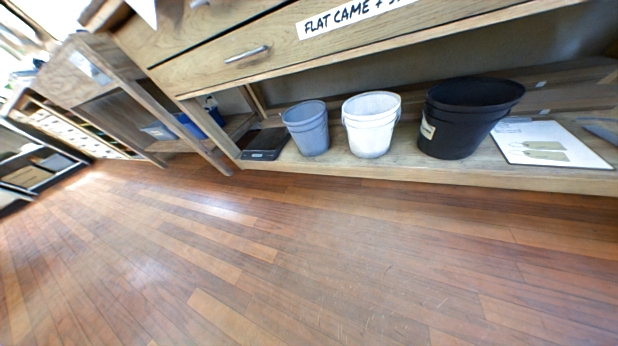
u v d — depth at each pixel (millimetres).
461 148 525
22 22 1360
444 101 602
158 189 1250
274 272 571
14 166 1972
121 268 772
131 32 511
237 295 549
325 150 816
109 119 1264
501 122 644
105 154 1880
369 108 719
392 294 446
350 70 934
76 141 1797
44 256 1009
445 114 474
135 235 922
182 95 683
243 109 1470
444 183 625
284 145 975
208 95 1458
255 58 455
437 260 474
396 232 560
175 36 476
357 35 346
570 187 477
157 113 732
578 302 354
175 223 905
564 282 380
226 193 981
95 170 2076
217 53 479
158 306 593
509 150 542
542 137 545
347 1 309
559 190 496
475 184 580
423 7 286
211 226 815
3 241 1310
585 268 387
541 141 534
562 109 595
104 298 678
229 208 876
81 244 997
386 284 465
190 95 667
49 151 2180
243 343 454
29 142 2051
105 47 572
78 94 812
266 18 371
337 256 554
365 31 336
